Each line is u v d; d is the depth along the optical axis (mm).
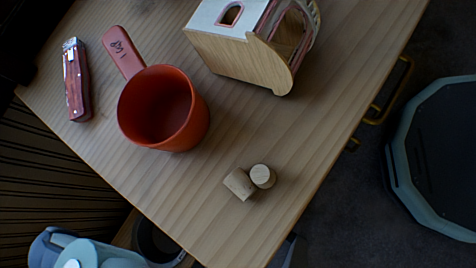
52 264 52
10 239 626
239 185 261
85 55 372
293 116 285
